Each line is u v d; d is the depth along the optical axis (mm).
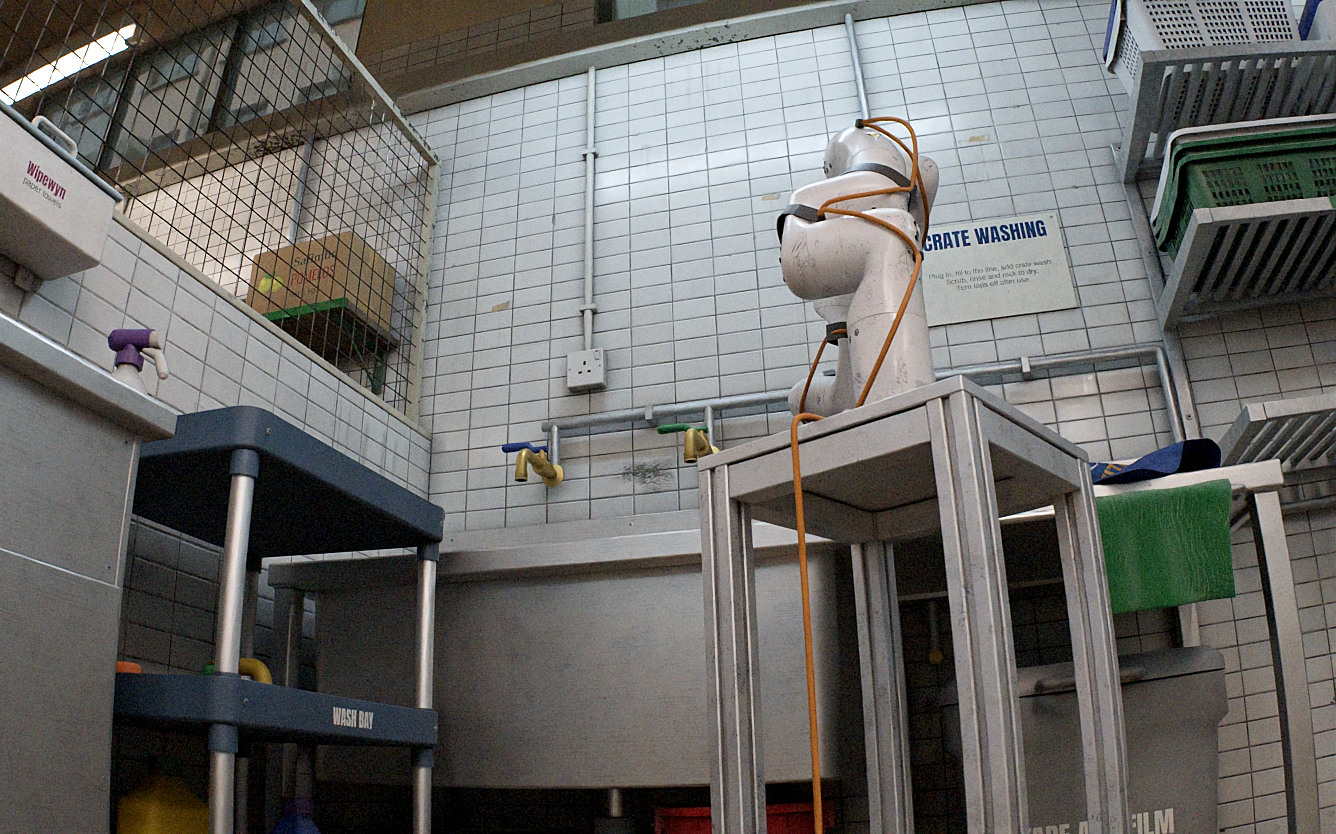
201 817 1034
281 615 1531
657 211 2351
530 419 2237
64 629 765
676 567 1427
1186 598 1108
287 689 1003
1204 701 1184
